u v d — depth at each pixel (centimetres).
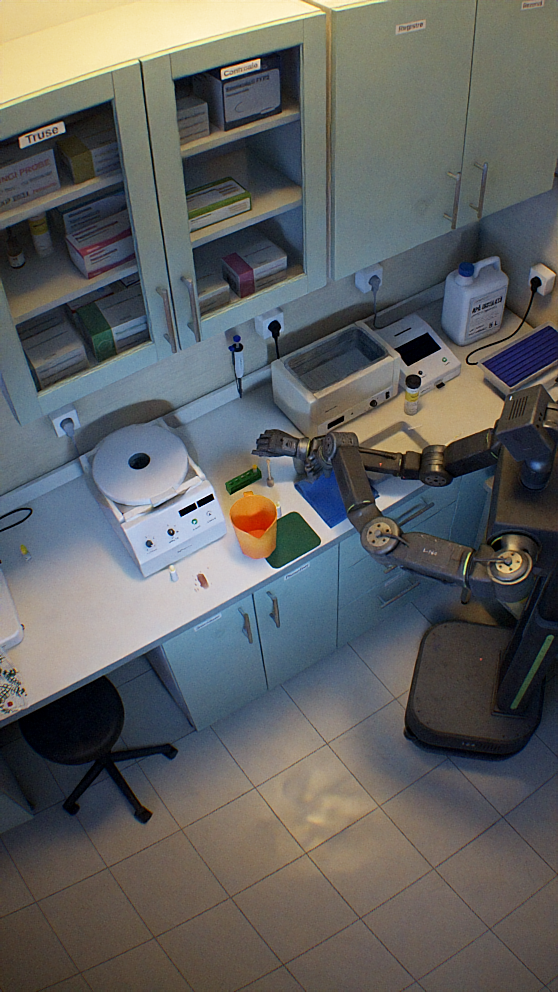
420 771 252.1
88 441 227.2
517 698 232.7
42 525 217.5
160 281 164.8
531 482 172.7
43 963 193.9
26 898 210.9
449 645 261.7
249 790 246.9
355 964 201.1
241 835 234.7
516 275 274.5
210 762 254.1
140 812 232.3
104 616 197.8
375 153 179.7
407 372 251.6
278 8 149.4
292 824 238.1
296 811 241.6
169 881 221.0
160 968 197.5
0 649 184.7
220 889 220.0
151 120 140.2
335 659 284.4
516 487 175.3
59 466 225.6
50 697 181.0
